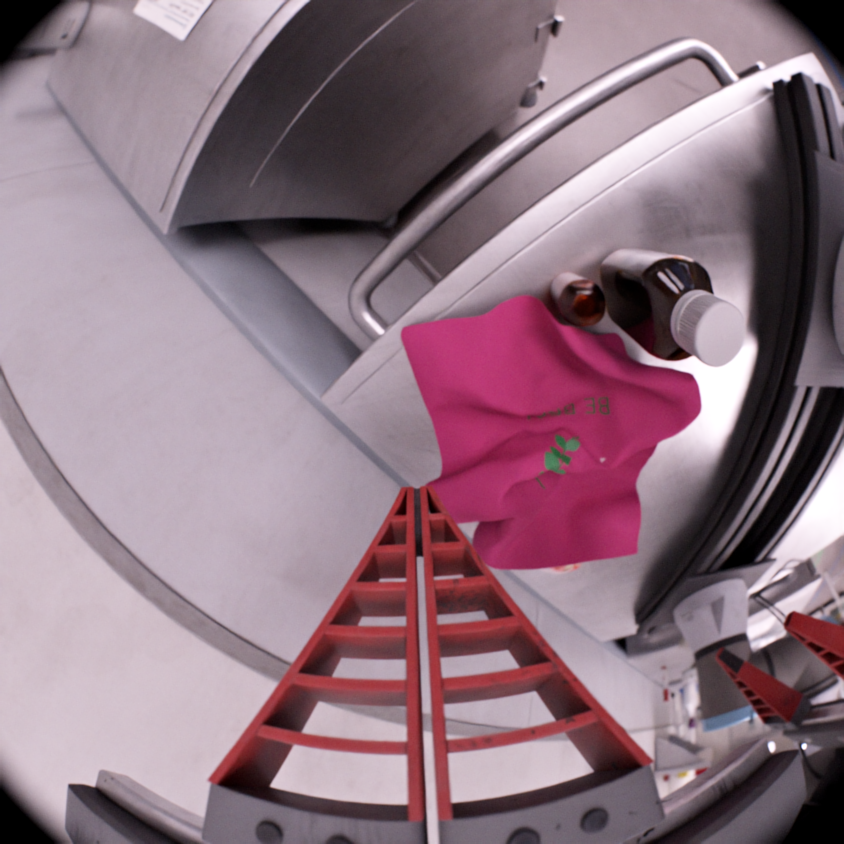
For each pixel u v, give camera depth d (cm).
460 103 39.8
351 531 32.4
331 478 34.1
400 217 100.2
